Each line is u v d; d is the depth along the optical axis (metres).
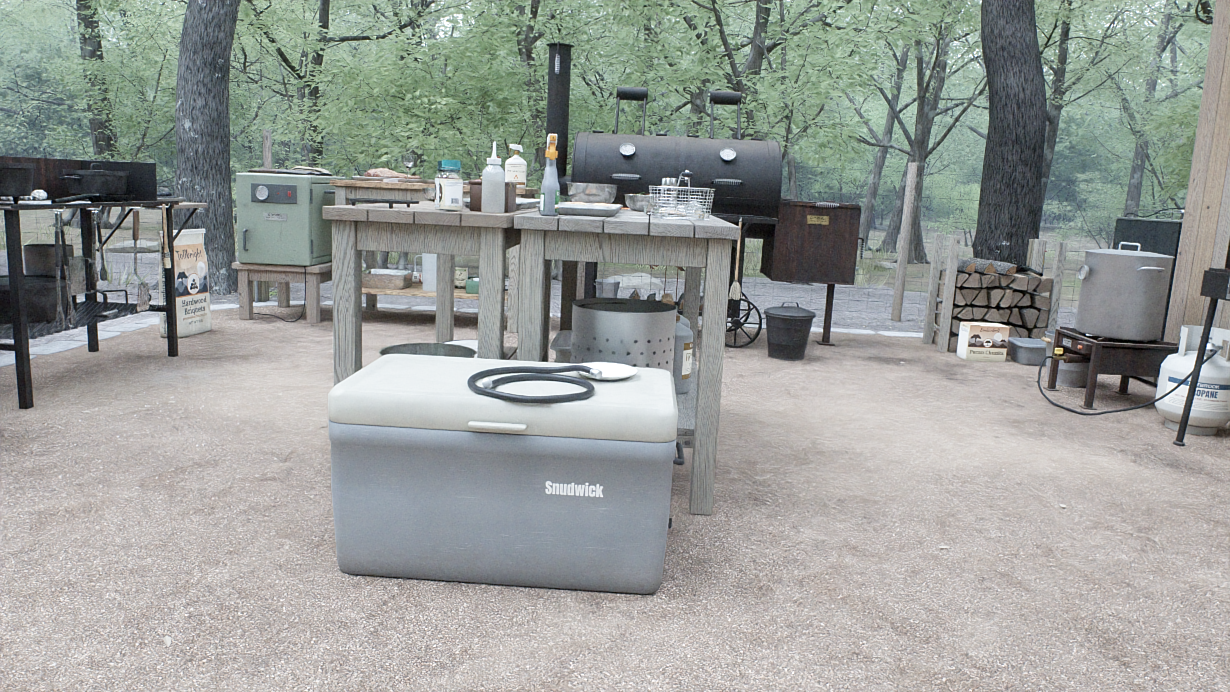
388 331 5.116
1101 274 3.981
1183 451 3.328
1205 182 4.105
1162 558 2.271
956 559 2.212
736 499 2.580
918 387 4.275
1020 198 6.019
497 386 1.997
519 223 2.287
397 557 1.942
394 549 1.938
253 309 5.688
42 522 2.152
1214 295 3.224
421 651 1.660
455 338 4.995
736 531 2.334
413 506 1.912
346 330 2.389
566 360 2.945
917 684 1.624
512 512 1.904
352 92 7.892
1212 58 4.087
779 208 5.033
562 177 5.253
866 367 4.725
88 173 3.733
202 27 6.055
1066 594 2.034
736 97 5.314
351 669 1.585
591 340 2.493
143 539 2.089
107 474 2.516
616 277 8.088
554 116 5.174
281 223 5.116
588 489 1.885
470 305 6.362
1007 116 6.002
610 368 2.215
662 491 1.884
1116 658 1.746
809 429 3.401
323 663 1.599
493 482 1.892
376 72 7.741
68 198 3.373
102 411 3.159
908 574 2.110
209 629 1.695
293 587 1.889
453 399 1.866
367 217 2.307
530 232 2.317
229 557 2.019
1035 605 1.971
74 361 3.937
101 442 2.805
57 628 1.662
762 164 4.978
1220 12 4.038
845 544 2.279
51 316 3.331
